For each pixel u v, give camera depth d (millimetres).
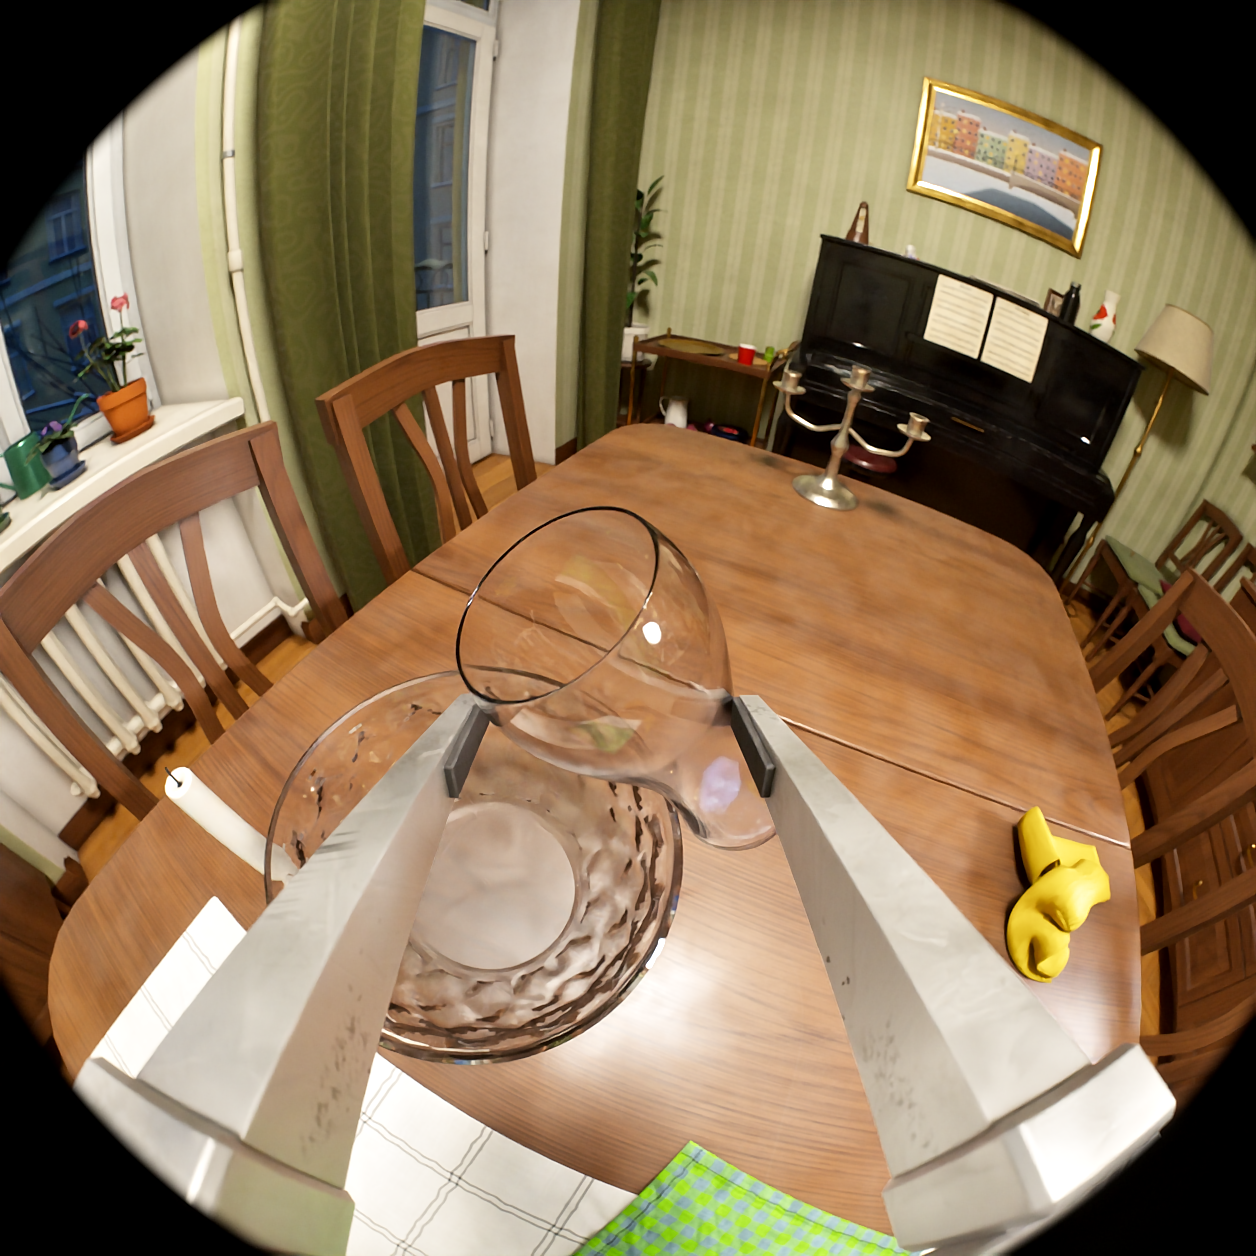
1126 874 299
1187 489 1397
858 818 72
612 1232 135
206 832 283
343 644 454
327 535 1122
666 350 1934
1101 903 283
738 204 1739
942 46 787
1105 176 821
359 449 559
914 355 1589
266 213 569
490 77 1148
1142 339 1104
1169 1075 147
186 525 386
